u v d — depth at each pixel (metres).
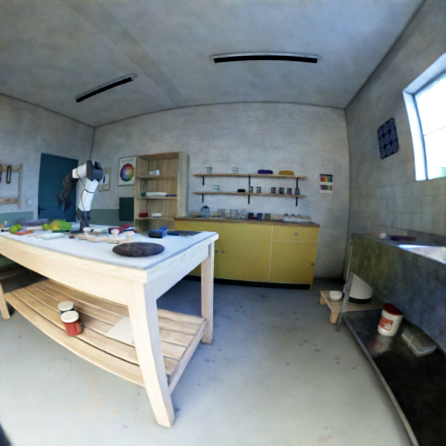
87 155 3.464
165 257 0.660
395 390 0.534
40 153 2.311
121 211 3.394
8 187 1.799
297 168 2.853
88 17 0.797
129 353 0.893
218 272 2.652
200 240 1.041
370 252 1.107
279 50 1.557
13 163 1.815
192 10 1.023
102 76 1.835
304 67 1.786
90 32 1.004
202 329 1.265
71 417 0.497
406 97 1.084
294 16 1.016
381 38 0.905
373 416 0.547
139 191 3.124
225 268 2.628
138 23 1.085
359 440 0.432
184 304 2.062
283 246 2.457
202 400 0.845
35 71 1.188
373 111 1.733
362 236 1.235
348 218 2.768
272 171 2.815
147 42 1.396
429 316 0.476
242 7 0.991
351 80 1.789
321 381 0.937
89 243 0.785
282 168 2.897
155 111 3.174
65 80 1.645
